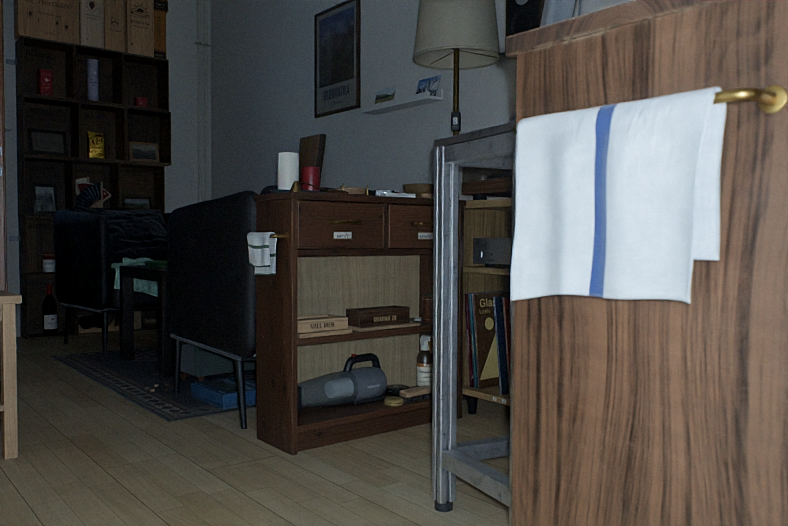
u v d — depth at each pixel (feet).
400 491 5.409
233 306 7.018
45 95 13.124
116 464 6.014
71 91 13.574
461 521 4.845
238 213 6.895
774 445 2.316
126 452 6.347
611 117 2.536
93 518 4.867
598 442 2.849
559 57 2.962
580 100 2.884
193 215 7.797
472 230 7.866
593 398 2.863
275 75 13.576
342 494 5.341
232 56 14.989
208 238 7.463
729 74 2.407
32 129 13.240
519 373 3.169
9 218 13.403
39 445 6.545
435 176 4.980
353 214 6.609
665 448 2.620
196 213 7.736
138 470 5.863
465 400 8.421
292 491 5.398
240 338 6.944
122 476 5.716
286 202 6.256
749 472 2.381
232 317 7.037
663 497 2.630
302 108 12.832
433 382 5.044
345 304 7.383
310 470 5.883
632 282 2.480
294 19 12.987
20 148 13.134
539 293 2.850
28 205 13.536
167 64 14.569
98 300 11.184
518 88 3.140
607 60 2.780
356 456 6.263
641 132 2.442
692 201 2.291
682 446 2.567
